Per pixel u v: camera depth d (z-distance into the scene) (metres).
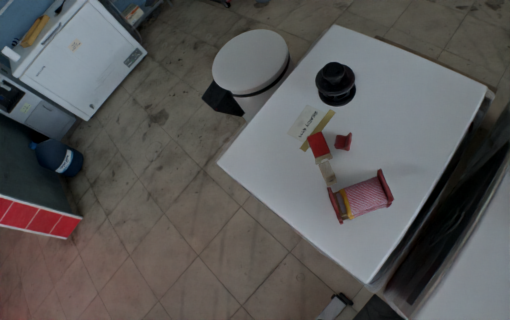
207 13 2.585
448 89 0.660
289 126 0.776
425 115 0.656
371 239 0.591
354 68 0.781
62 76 2.115
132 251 1.792
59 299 1.844
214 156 1.868
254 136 0.801
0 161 1.730
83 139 2.482
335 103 0.742
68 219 1.981
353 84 0.693
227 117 1.962
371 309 1.208
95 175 2.217
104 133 2.392
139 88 2.463
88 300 1.752
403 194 0.604
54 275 1.955
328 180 0.628
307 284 1.362
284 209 0.688
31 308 1.908
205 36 2.434
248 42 1.188
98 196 2.107
